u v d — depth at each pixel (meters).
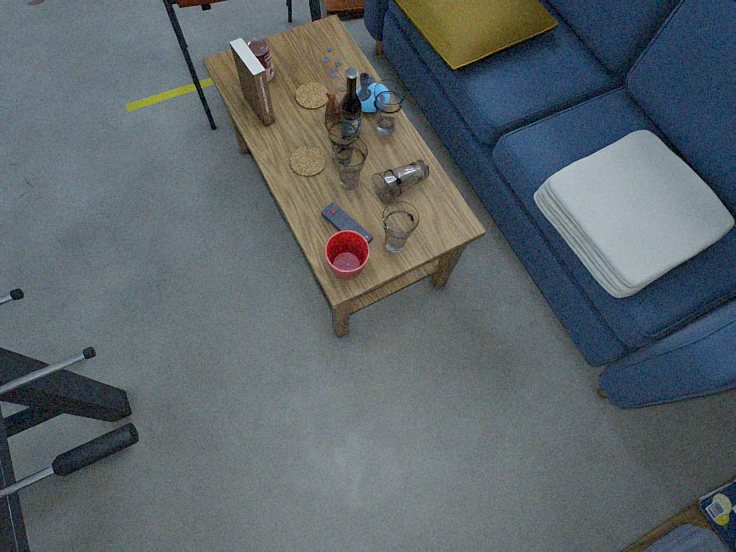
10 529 0.709
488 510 1.390
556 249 1.365
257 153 1.326
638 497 1.424
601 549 1.365
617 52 1.433
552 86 1.487
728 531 1.324
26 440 1.402
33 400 1.030
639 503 1.417
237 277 1.632
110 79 1.937
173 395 1.472
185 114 1.888
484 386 1.529
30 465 1.377
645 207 1.209
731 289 1.260
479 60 1.474
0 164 1.759
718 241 1.294
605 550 1.365
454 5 1.427
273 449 1.425
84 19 2.057
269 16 2.118
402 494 1.395
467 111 1.499
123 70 1.959
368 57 2.053
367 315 1.602
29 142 1.802
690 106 1.291
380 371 1.532
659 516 1.406
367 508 1.376
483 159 1.544
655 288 1.235
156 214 1.710
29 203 1.703
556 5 1.563
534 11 1.468
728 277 1.260
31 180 1.739
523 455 1.454
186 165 1.796
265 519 1.353
